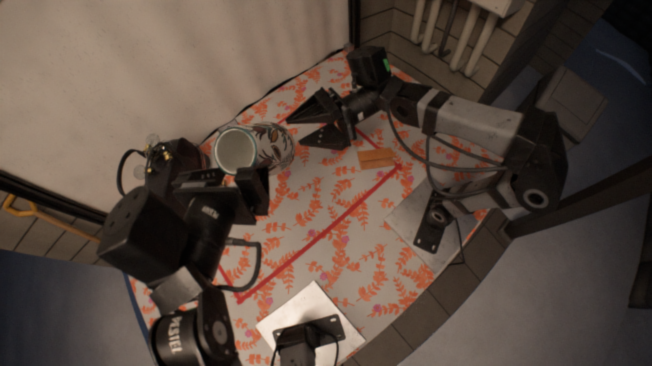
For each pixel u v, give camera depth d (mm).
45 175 408
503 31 620
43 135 352
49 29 237
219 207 242
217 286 196
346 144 449
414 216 594
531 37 827
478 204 344
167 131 677
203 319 145
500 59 713
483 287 1061
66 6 234
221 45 607
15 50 201
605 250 877
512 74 1303
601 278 805
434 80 1135
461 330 975
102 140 509
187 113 694
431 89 318
